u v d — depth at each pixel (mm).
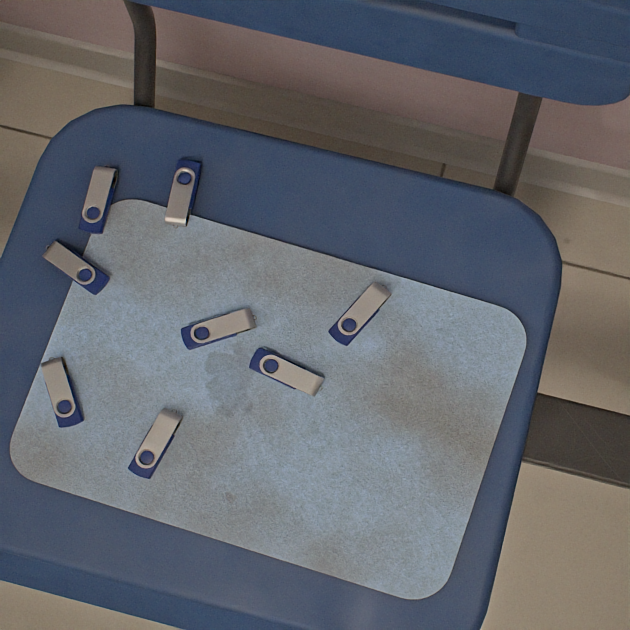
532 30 785
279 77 1333
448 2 774
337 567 949
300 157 1006
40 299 993
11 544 962
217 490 961
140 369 978
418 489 957
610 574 1364
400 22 816
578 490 1380
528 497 1381
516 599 1363
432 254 990
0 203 1454
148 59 1002
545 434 1025
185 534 959
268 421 969
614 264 1421
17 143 1465
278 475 962
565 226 1430
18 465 969
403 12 805
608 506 1377
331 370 974
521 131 968
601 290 1416
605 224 1429
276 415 969
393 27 825
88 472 966
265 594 950
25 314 991
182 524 958
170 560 956
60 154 1012
